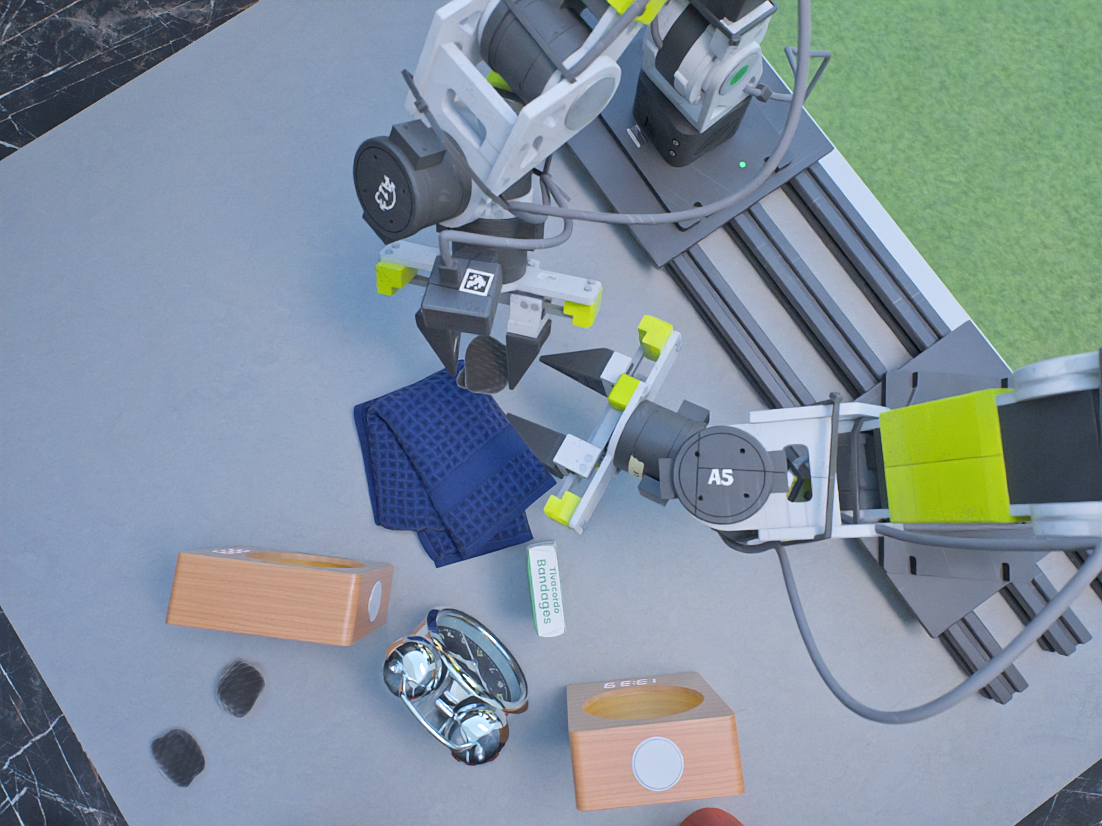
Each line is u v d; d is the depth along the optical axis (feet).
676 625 2.146
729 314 2.179
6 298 2.278
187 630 2.149
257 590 1.773
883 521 1.464
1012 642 1.000
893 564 2.020
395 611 2.154
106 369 2.248
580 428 2.220
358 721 2.115
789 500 1.491
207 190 2.320
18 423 2.228
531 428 1.749
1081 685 2.121
